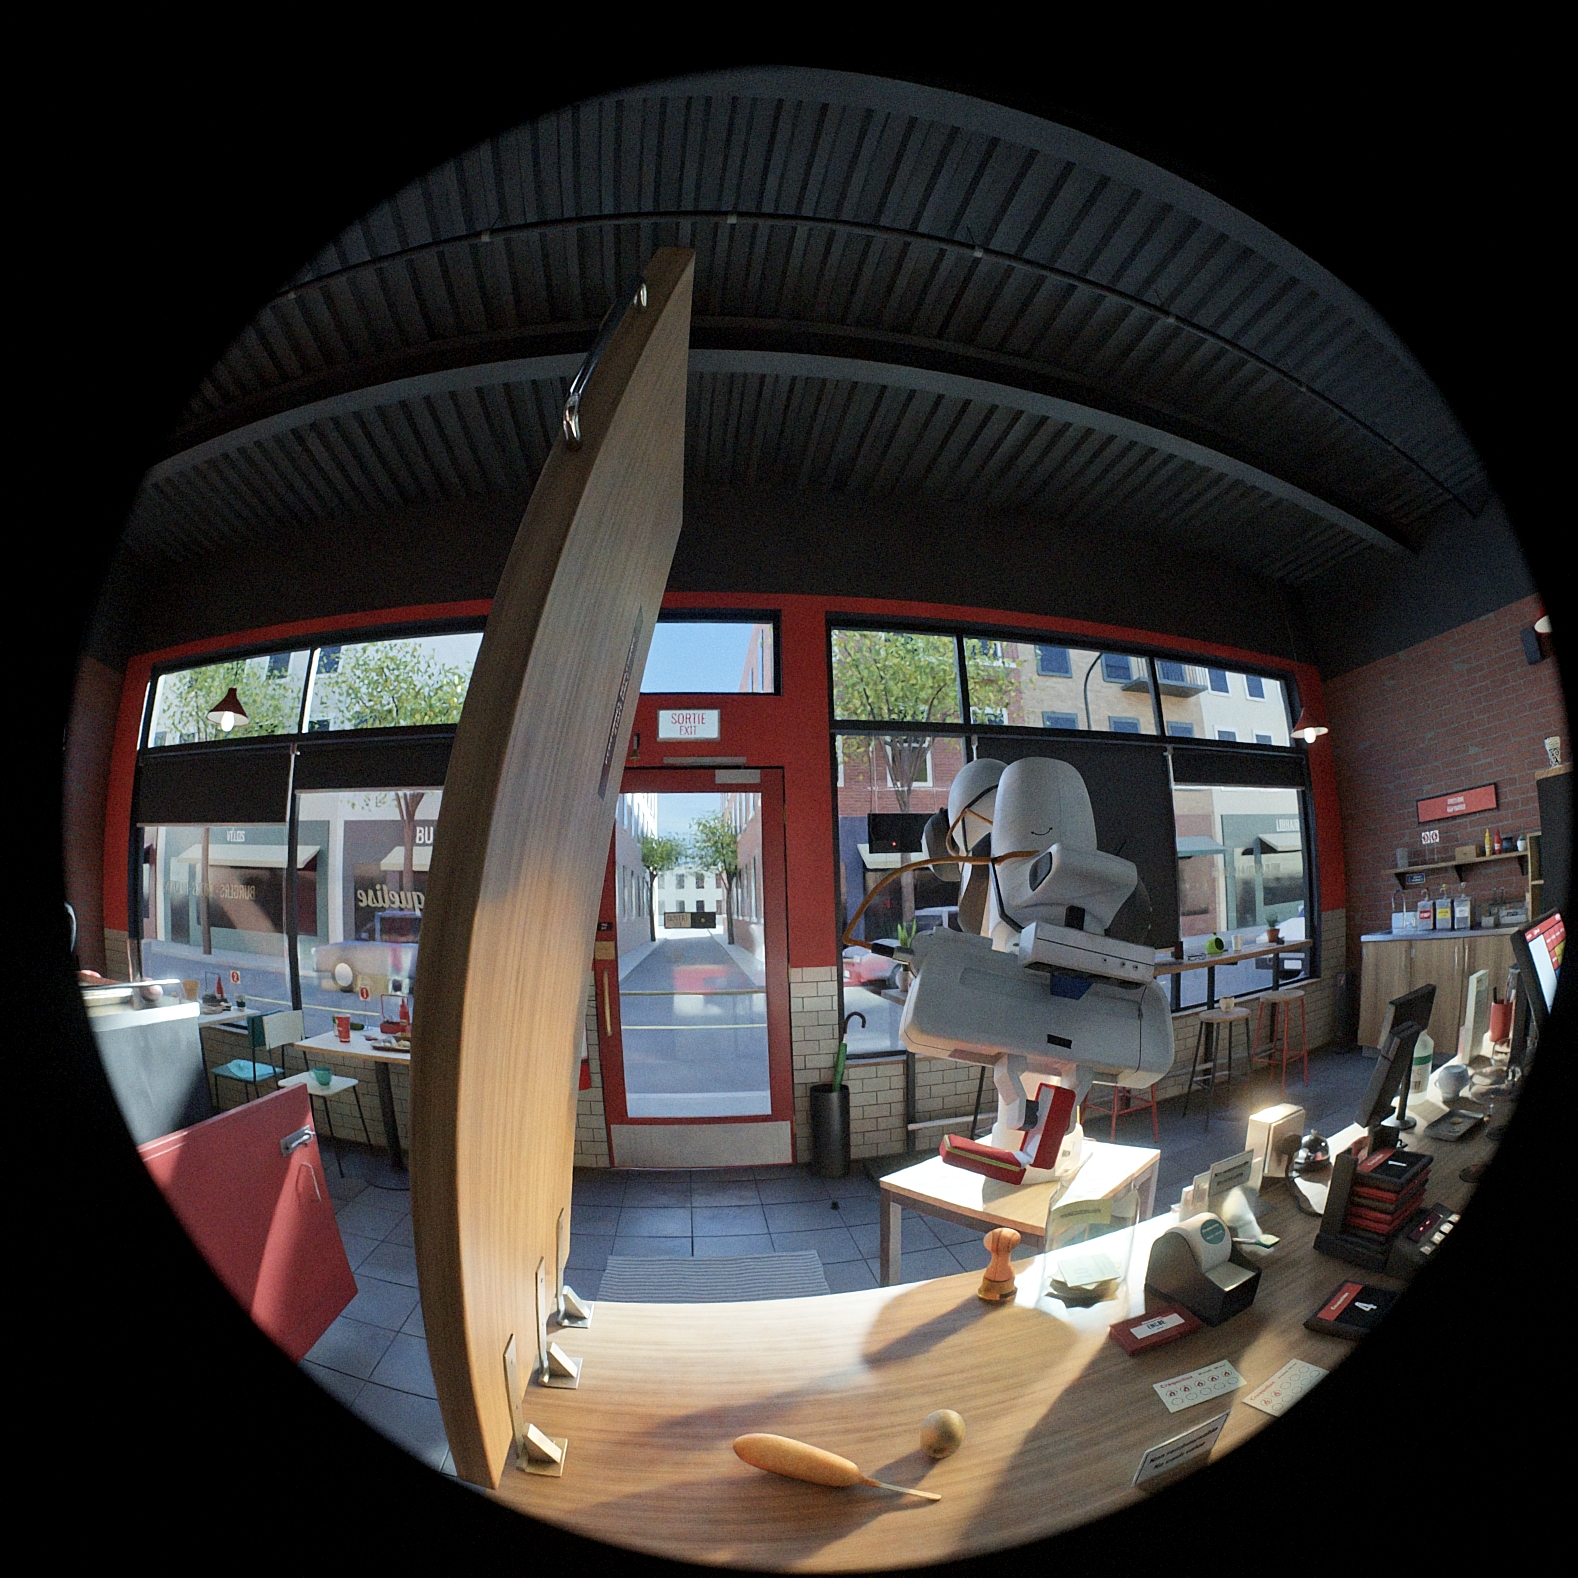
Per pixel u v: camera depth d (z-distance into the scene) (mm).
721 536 3793
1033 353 2600
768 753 3670
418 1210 281
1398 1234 444
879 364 2483
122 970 2640
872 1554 243
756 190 1685
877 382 2609
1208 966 3620
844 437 3392
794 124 1332
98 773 2625
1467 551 2712
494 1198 361
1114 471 3542
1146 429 2749
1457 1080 765
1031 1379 470
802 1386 499
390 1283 1621
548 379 2692
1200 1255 534
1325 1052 3951
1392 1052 704
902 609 3922
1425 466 2515
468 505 3547
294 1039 2748
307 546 3310
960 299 2287
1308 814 4449
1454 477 2501
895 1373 516
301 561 3292
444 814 316
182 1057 948
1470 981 939
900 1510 298
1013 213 1720
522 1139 448
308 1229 1255
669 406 528
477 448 3130
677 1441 393
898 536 3991
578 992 684
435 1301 271
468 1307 280
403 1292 1590
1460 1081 759
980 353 2629
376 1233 1969
